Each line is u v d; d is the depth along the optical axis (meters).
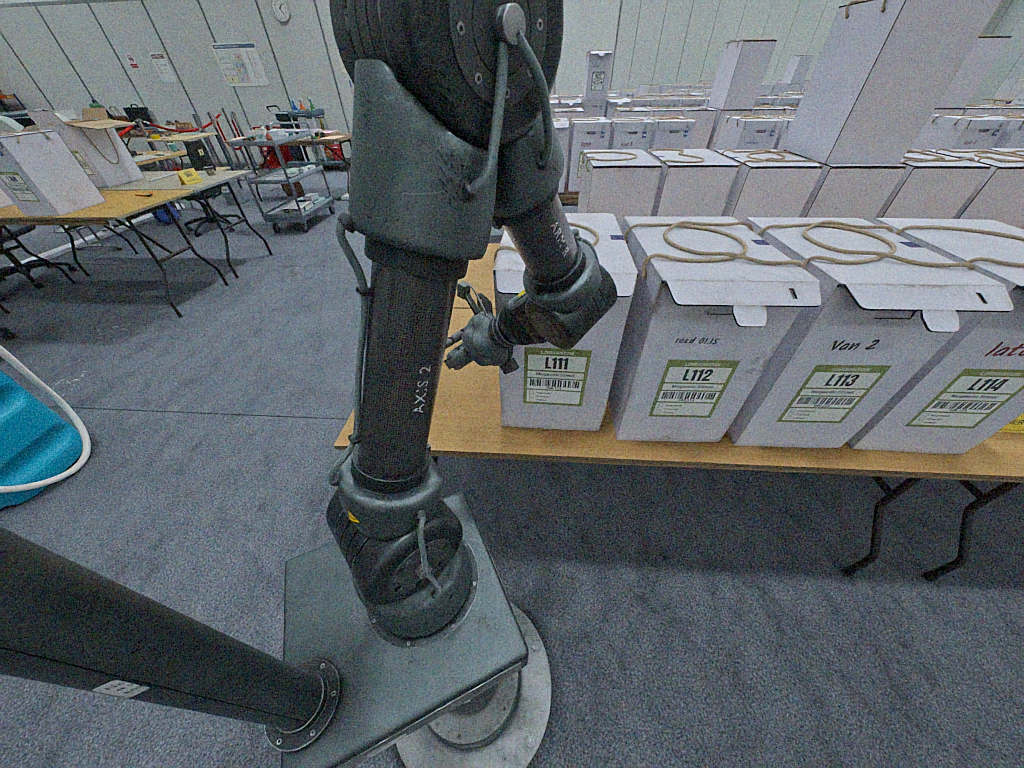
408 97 0.187
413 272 0.241
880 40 1.059
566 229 0.329
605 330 0.688
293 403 2.021
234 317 2.758
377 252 0.240
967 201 1.286
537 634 1.133
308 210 4.148
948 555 1.335
